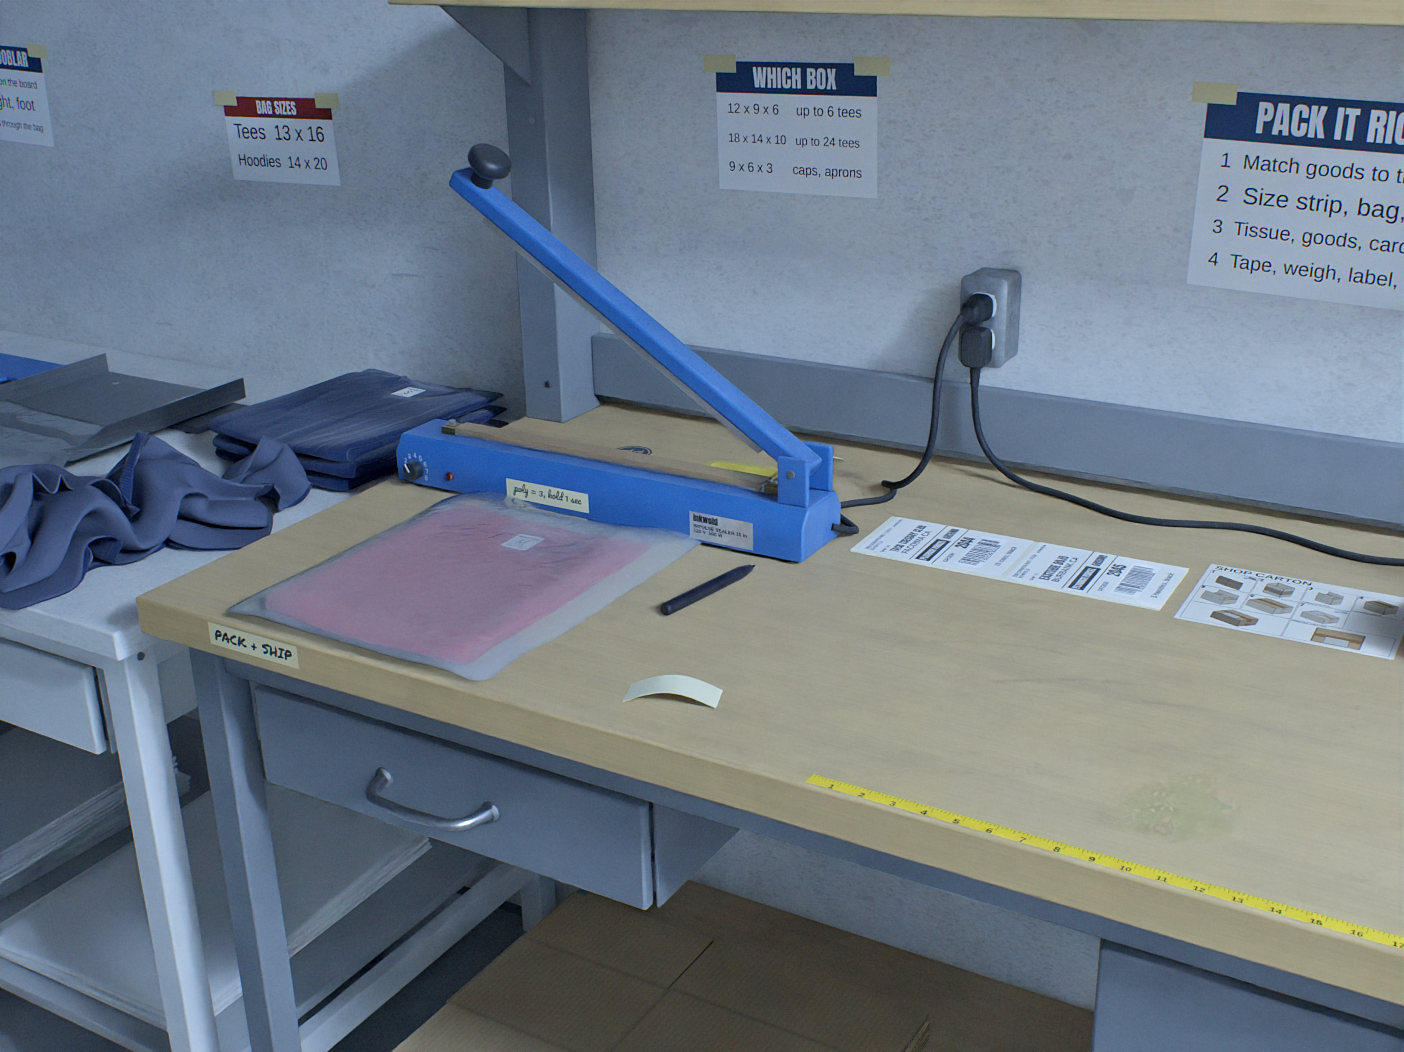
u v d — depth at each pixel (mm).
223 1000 2094
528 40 1909
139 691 1722
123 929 2225
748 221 1970
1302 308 1667
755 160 1936
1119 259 1749
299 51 2249
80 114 2522
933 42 1776
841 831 1237
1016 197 1786
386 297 2318
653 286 2074
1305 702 1344
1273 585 1561
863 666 1424
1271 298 1680
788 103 1889
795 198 1927
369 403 2181
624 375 2089
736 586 1591
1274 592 1546
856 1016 1983
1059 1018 2046
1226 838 1160
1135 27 1660
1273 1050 1146
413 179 2220
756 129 1922
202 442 2201
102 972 2138
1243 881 1110
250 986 1779
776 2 1526
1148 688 1373
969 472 1875
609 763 1341
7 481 1818
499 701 1384
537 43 1905
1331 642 1444
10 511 1742
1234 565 1609
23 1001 2442
